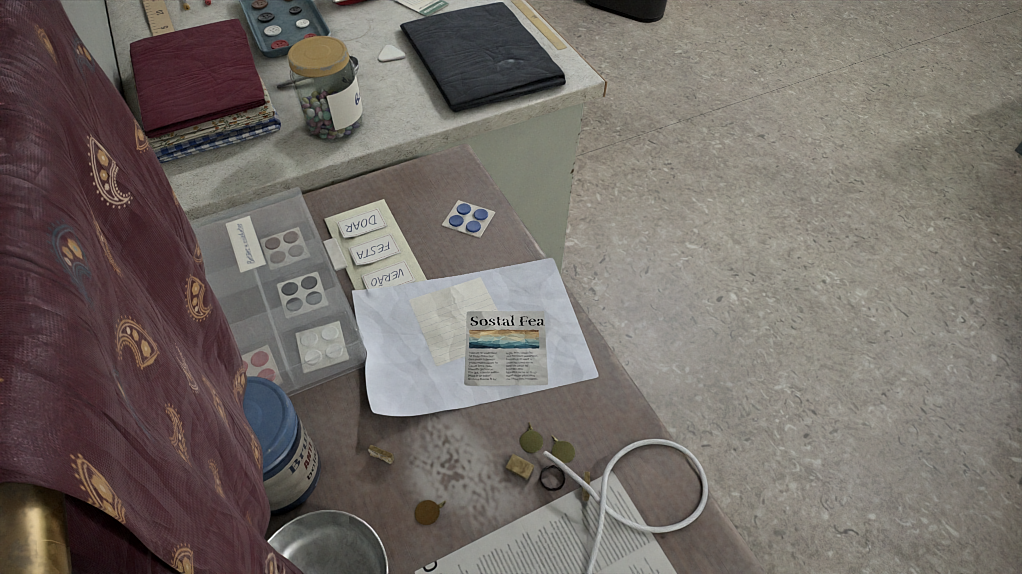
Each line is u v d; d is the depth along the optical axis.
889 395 1.482
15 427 0.131
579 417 0.566
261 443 0.441
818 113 2.119
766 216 1.827
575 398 0.578
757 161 1.969
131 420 0.169
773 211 1.839
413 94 0.911
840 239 1.777
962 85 2.233
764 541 1.278
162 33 0.992
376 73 0.941
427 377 0.588
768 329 1.591
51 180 0.189
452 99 0.878
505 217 0.712
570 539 0.502
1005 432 1.427
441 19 0.995
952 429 1.430
